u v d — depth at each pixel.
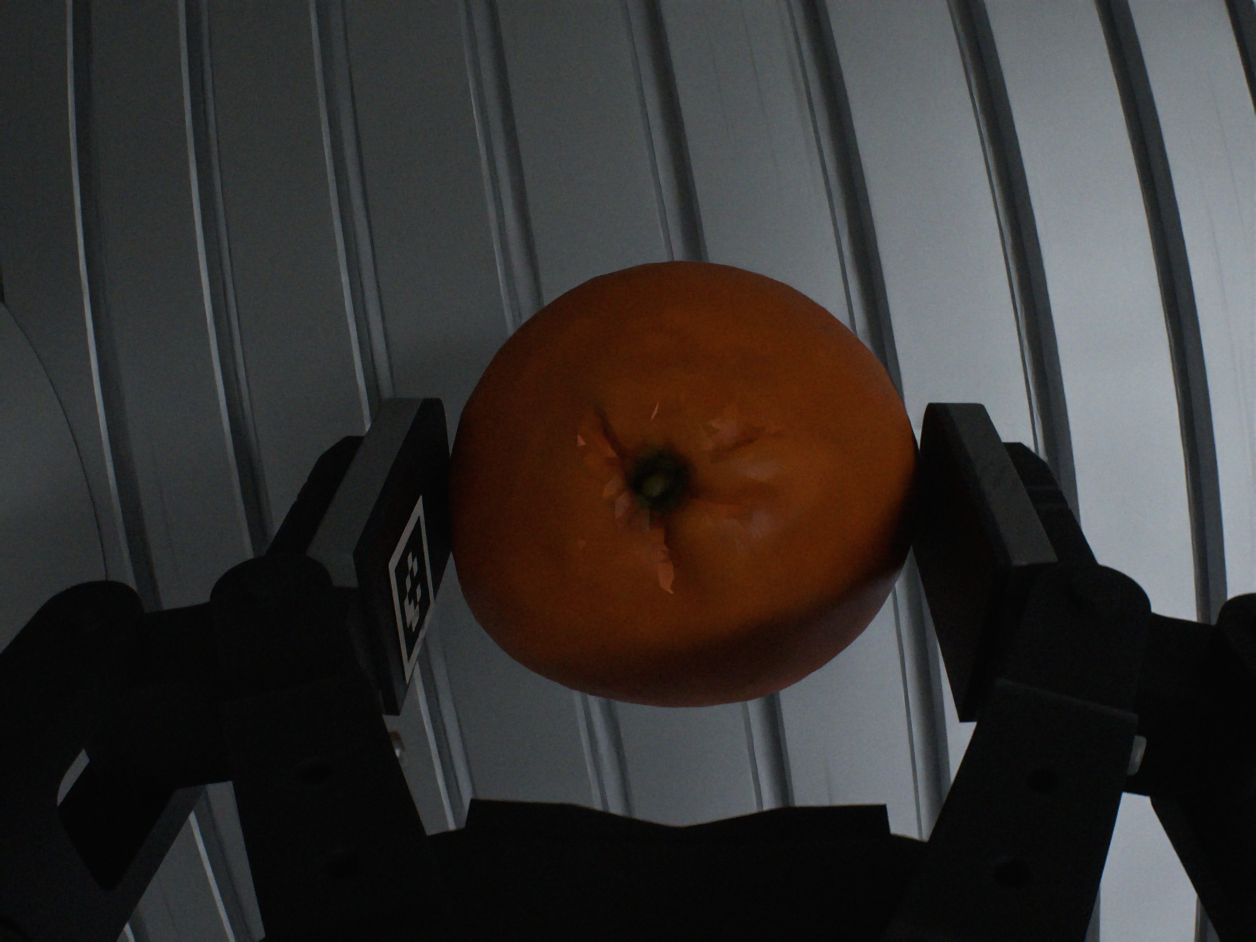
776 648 0.117
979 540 0.107
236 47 0.294
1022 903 0.058
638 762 0.294
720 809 0.293
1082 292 0.274
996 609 0.103
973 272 0.277
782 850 0.071
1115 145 0.270
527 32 0.285
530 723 0.297
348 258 0.298
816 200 0.280
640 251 0.286
